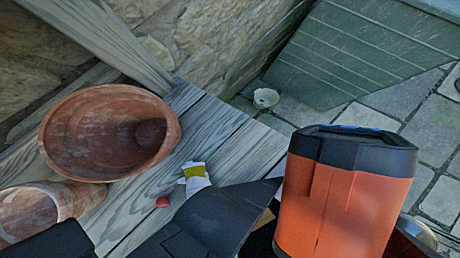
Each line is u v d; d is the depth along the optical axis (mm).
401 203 50
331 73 783
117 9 181
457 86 1188
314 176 61
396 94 1188
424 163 1082
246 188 66
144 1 196
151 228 250
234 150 275
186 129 284
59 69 191
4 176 200
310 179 65
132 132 270
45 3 98
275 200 237
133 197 260
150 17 225
